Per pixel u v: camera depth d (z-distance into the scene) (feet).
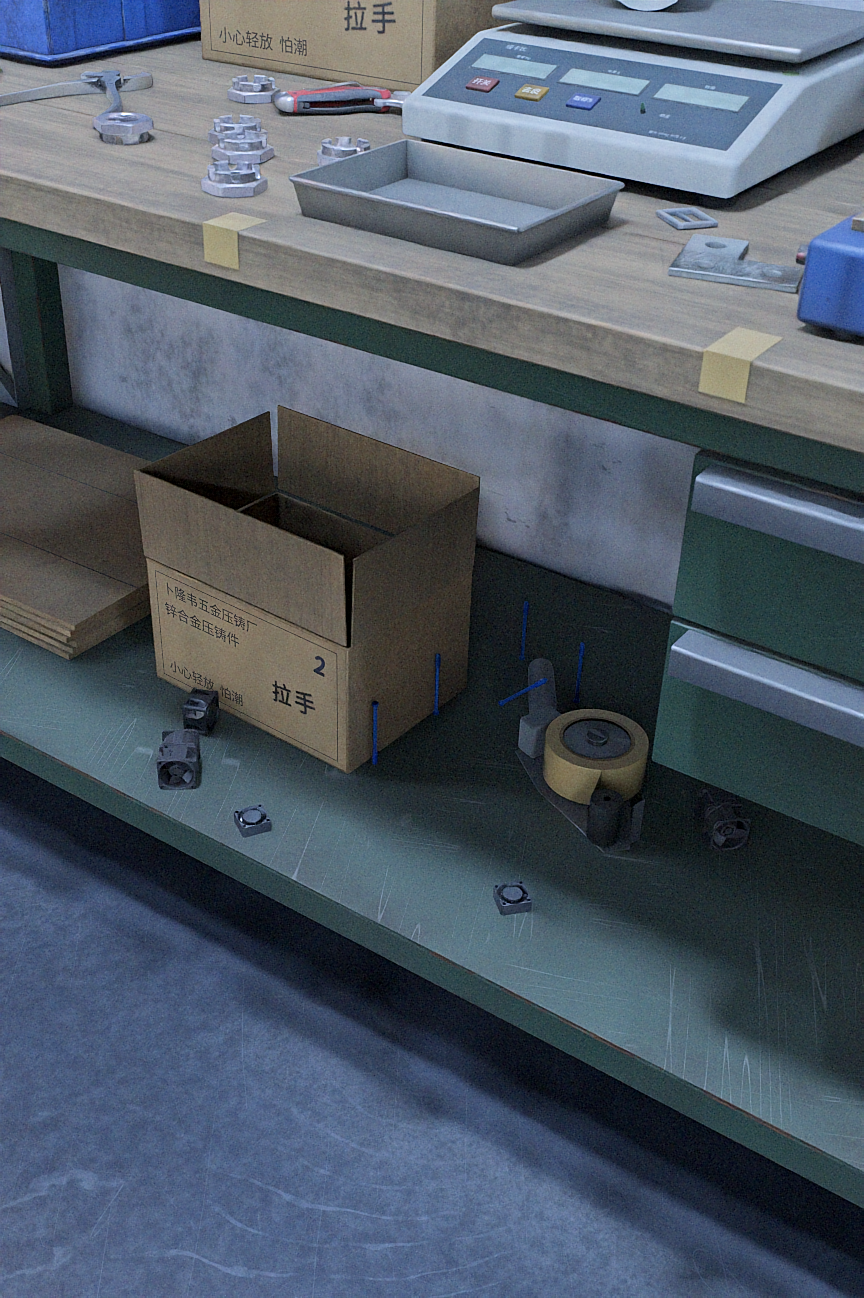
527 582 6.354
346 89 4.507
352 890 4.655
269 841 4.845
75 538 6.241
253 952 5.318
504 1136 4.661
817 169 4.128
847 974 4.407
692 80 3.931
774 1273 4.277
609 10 4.256
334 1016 5.069
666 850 4.868
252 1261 4.258
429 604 5.196
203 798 5.025
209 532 5.031
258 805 4.940
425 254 3.363
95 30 5.075
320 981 5.207
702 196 3.770
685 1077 4.052
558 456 6.306
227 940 5.366
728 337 2.962
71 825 5.890
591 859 4.818
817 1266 4.301
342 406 6.896
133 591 5.886
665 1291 4.217
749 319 3.060
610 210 3.604
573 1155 4.608
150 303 7.329
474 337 3.213
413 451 6.767
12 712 5.419
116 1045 4.929
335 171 3.657
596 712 5.232
